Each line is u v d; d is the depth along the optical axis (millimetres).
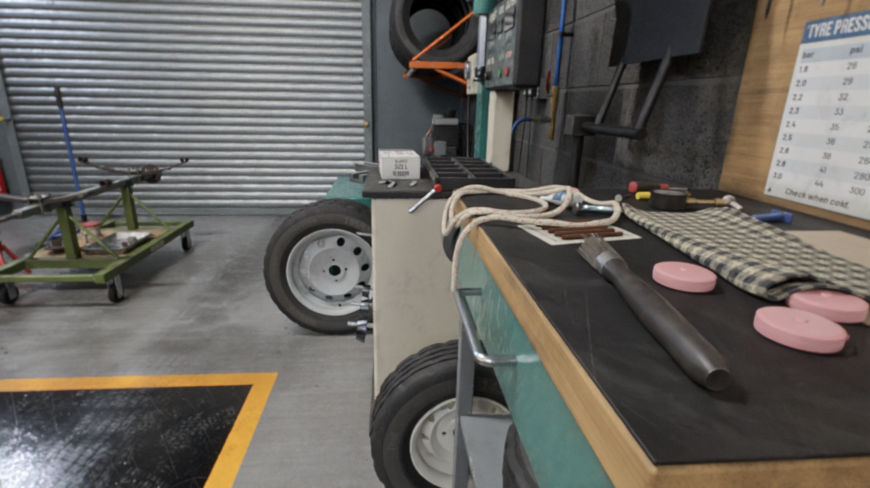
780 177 745
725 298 384
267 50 3873
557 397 354
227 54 3872
